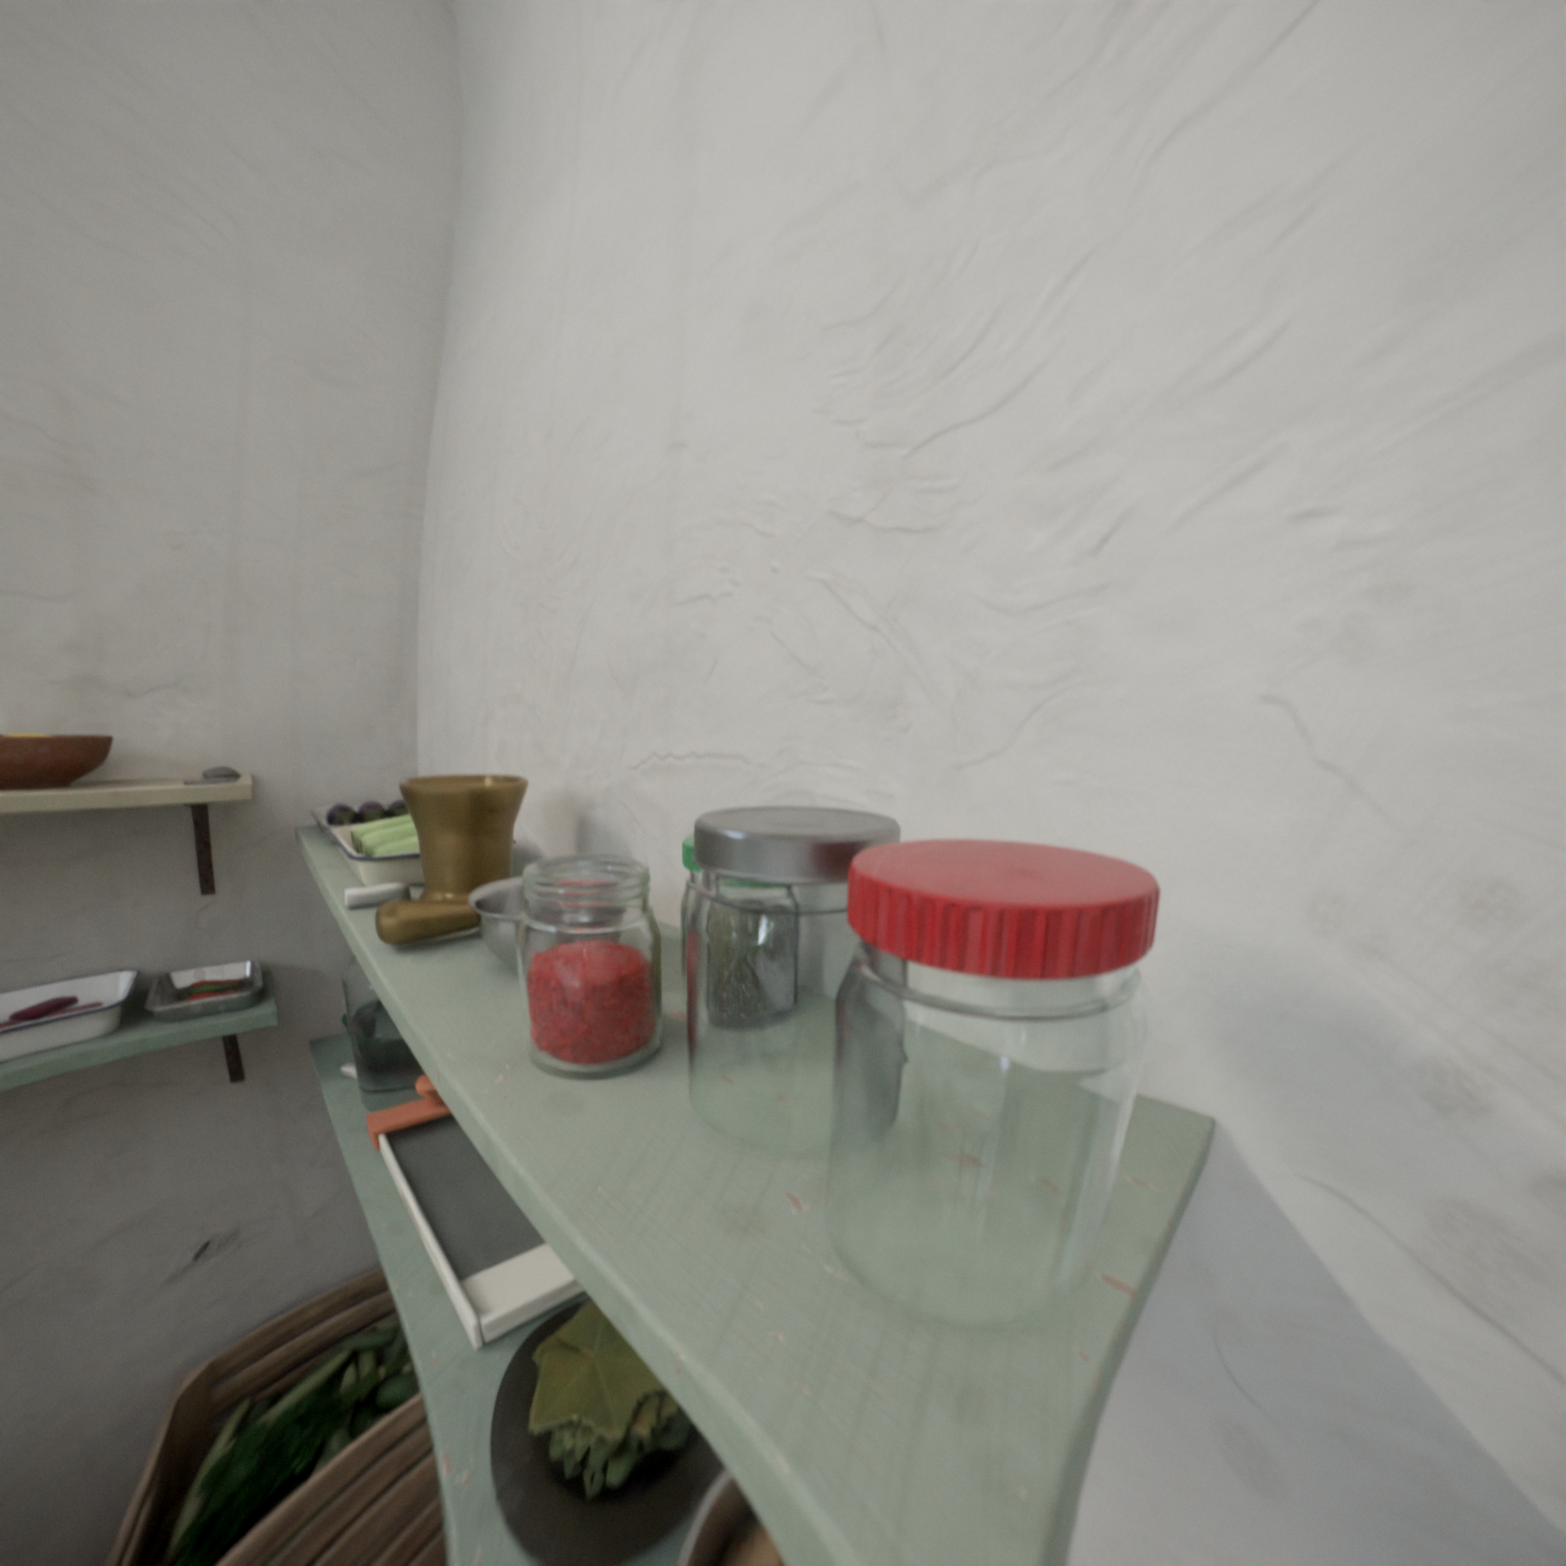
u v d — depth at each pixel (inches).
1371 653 7.42
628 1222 7.21
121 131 27.87
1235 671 8.84
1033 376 10.74
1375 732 7.45
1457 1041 6.85
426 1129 27.02
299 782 36.43
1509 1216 6.68
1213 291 8.33
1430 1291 7.16
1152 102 8.69
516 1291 18.43
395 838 25.35
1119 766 10.30
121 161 27.81
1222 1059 9.04
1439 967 6.97
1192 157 8.35
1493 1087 6.66
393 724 40.51
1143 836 10.04
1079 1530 10.72
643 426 20.10
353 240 34.11
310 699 36.53
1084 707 10.69
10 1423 29.09
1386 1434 7.61
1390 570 7.17
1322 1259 7.88
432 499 38.89
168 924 31.19
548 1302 18.17
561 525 24.52
